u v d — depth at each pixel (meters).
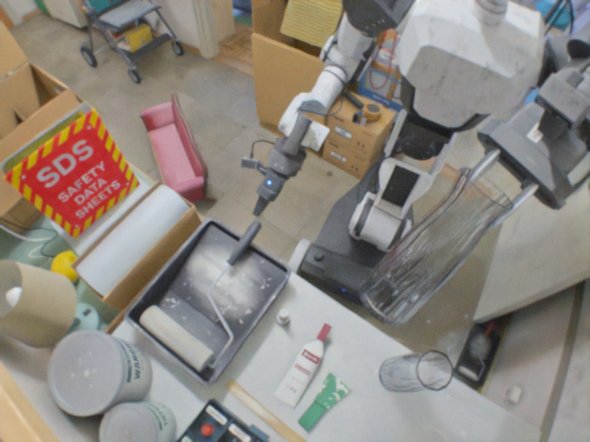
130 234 0.702
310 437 0.577
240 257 0.727
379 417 0.599
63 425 0.445
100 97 2.219
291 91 1.637
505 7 0.427
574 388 0.779
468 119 0.636
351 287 1.363
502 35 0.453
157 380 0.617
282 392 0.614
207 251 0.738
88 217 0.819
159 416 0.511
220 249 0.737
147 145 1.976
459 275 1.611
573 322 0.963
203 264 0.727
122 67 2.417
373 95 1.658
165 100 2.201
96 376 0.484
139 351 0.608
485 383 1.285
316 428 0.587
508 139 0.291
